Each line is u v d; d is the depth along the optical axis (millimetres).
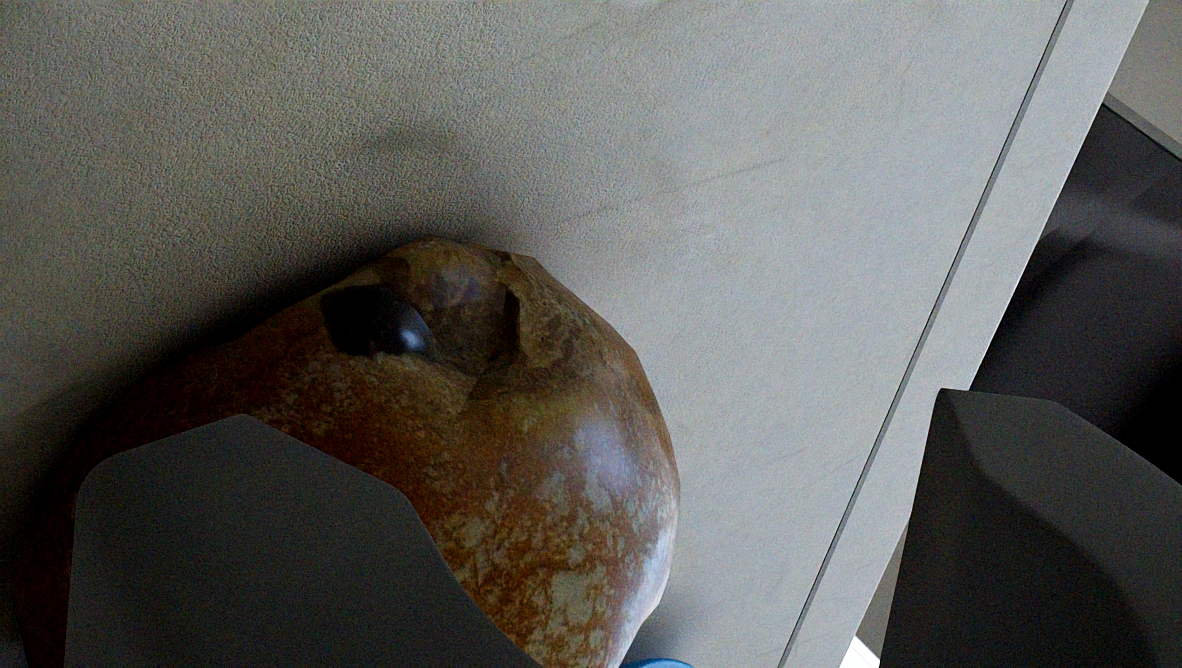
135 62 352
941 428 293
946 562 281
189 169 377
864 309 576
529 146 435
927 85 519
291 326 404
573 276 476
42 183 357
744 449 585
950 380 642
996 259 607
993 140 559
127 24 346
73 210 366
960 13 507
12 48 334
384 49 388
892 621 306
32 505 410
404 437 398
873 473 651
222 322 410
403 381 403
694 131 469
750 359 554
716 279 516
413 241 423
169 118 366
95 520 253
